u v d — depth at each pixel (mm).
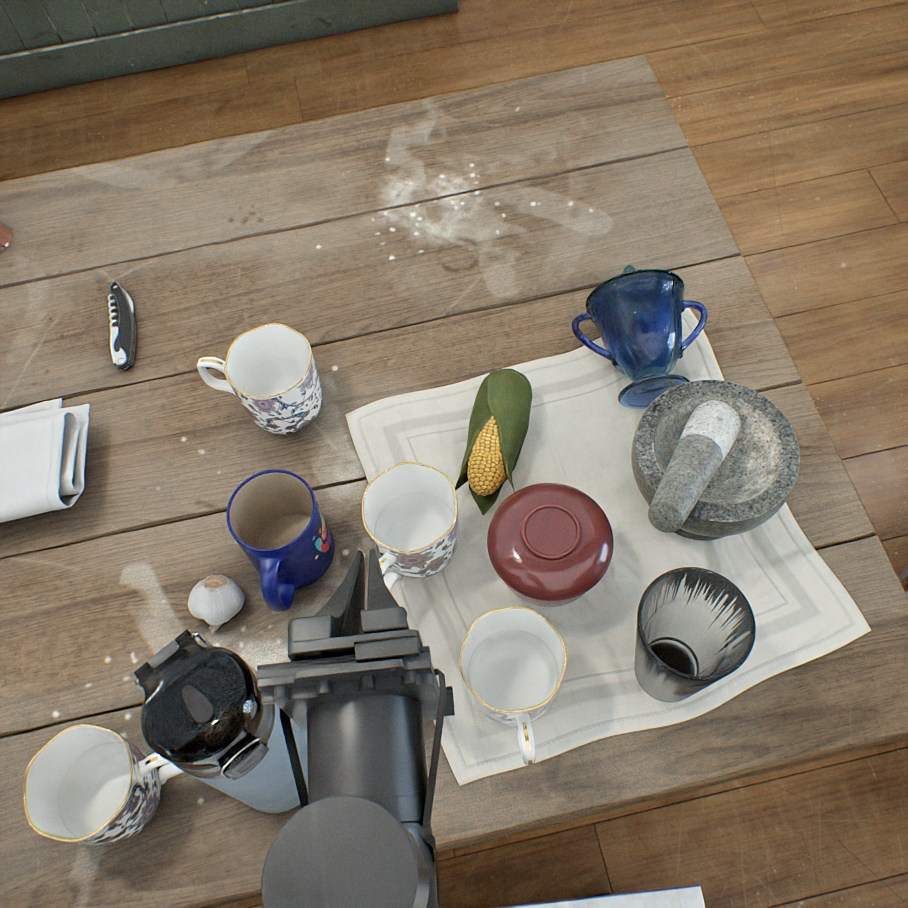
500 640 812
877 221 2066
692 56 2365
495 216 1084
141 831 774
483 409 889
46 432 886
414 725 423
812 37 2374
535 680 807
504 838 1491
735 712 793
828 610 830
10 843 776
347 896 319
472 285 1036
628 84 1179
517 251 1056
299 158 1149
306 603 864
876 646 813
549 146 1134
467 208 1092
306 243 1081
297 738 680
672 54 2373
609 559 787
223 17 2374
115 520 918
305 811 333
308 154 1152
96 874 760
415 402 963
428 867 397
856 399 1848
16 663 852
